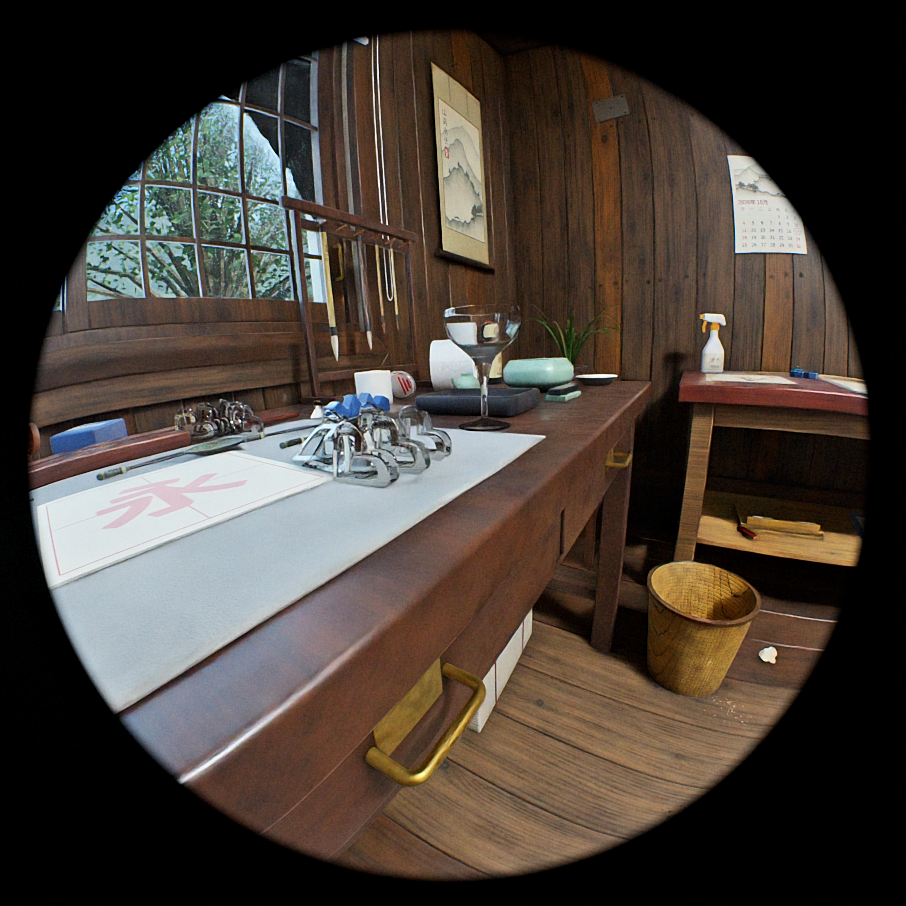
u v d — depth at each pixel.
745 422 0.952
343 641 0.125
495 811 0.652
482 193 1.491
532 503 0.250
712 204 1.315
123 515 0.232
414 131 1.137
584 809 0.633
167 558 0.179
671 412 1.630
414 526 0.209
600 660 1.020
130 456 0.410
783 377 1.124
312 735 0.108
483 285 1.611
